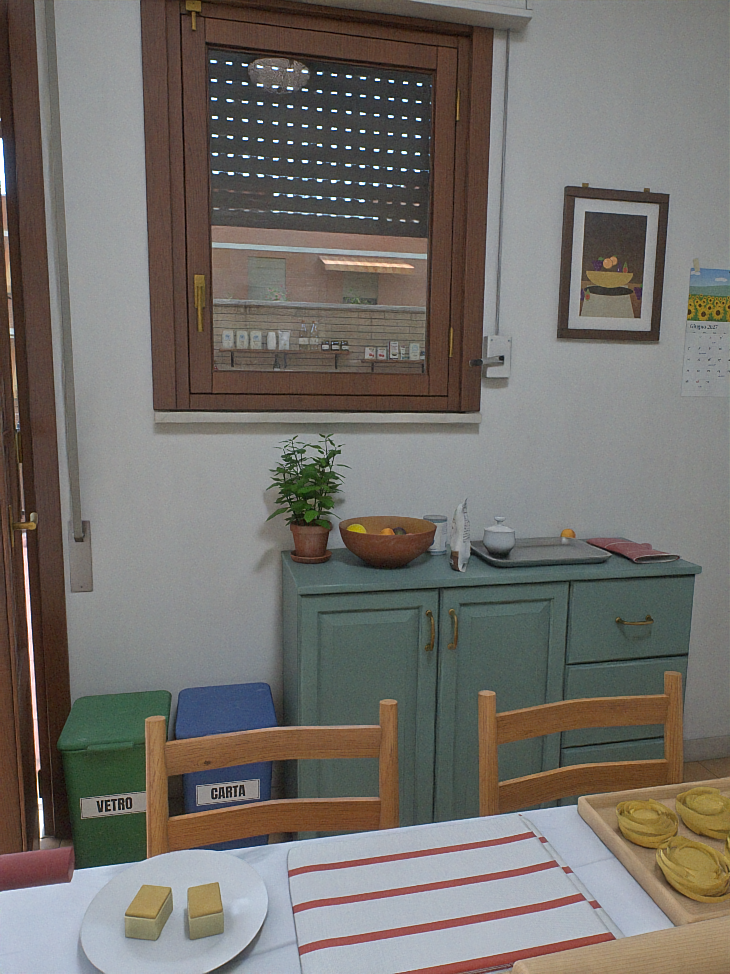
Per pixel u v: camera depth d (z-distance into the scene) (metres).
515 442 2.245
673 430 2.365
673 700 1.173
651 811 0.942
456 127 2.071
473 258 2.113
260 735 1.040
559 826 0.958
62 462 1.955
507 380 2.209
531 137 2.112
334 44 1.960
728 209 2.291
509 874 0.854
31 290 1.862
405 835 0.926
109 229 1.895
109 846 1.828
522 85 2.084
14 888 0.458
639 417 2.330
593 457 2.314
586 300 2.216
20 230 1.836
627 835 0.910
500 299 2.165
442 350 2.156
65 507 1.974
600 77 2.132
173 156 1.914
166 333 1.952
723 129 2.246
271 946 0.747
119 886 0.810
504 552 2.075
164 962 0.715
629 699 1.167
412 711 1.882
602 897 0.825
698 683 2.540
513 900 0.810
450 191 2.091
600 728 2.012
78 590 2.011
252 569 2.117
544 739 1.981
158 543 2.045
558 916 0.786
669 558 2.062
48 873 0.460
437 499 2.215
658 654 2.019
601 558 2.005
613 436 2.319
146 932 0.743
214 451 2.042
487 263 2.139
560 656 1.948
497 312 2.150
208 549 2.079
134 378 1.964
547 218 2.160
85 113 1.842
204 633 2.114
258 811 1.041
